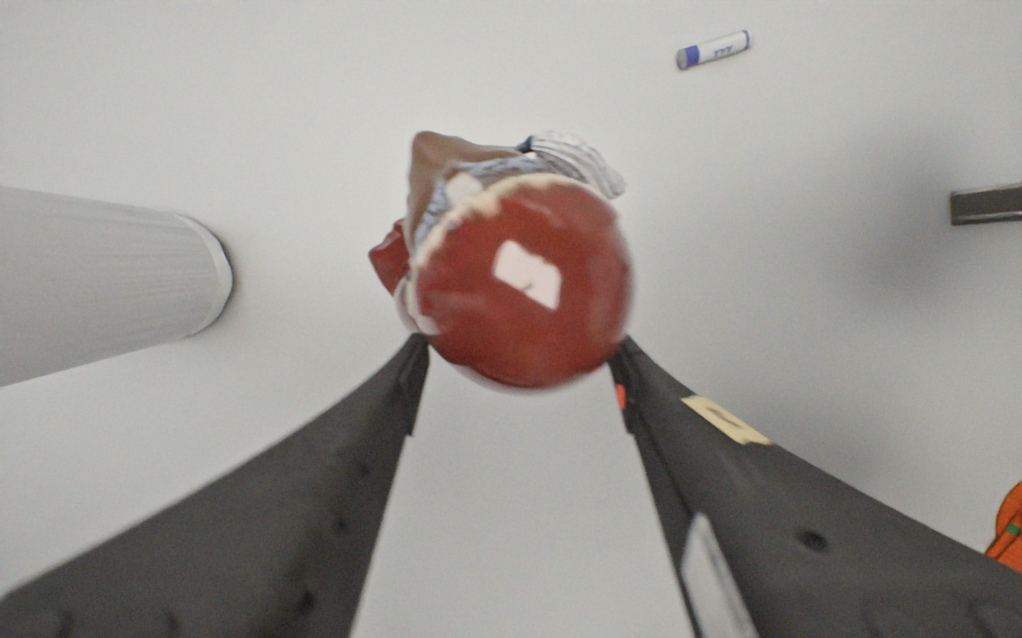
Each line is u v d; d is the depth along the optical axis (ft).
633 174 0.905
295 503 0.191
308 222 0.862
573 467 0.974
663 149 0.903
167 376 0.875
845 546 0.166
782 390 0.994
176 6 0.796
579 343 0.252
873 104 0.929
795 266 0.960
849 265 0.970
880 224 0.964
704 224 0.931
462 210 0.247
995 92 0.949
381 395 0.277
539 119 0.875
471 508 0.965
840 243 0.962
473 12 0.840
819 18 0.897
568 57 0.865
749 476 0.203
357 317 0.893
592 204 0.258
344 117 0.844
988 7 0.925
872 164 0.946
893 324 0.997
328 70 0.831
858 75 0.919
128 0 0.789
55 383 0.859
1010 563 1.079
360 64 0.834
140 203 0.832
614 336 0.265
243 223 0.852
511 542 0.983
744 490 0.195
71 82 0.797
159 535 0.174
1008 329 1.024
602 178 0.403
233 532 0.176
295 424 0.909
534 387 0.267
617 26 0.866
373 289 0.889
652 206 0.916
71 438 0.874
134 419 0.880
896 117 0.937
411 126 0.856
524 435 0.955
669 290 0.942
